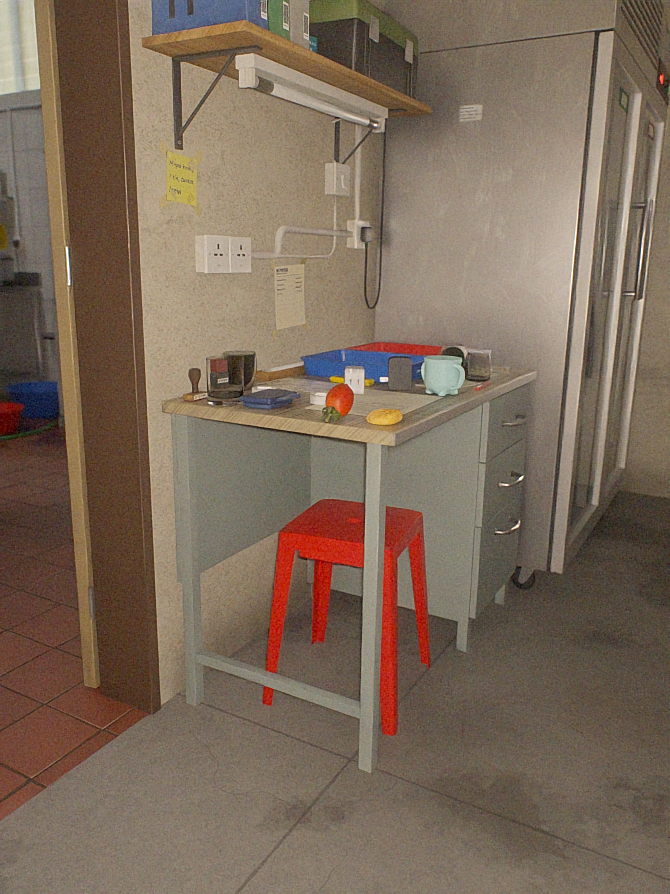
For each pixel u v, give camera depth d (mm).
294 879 1328
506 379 2048
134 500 1676
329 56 1800
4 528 3010
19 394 4955
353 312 2432
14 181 5251
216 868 1350
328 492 2223
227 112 1761
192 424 1680
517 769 1626
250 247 1848
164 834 1427
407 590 2156
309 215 2128
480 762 1647
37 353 5426
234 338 1900
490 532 2087
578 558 2793
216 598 1981
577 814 1496
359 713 1592
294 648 2116
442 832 1443
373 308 2553
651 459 3540
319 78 1741
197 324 1768
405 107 2055
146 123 1545
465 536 2030
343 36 1772
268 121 1903
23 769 1602
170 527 1780
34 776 1584
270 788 1556
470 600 2065
